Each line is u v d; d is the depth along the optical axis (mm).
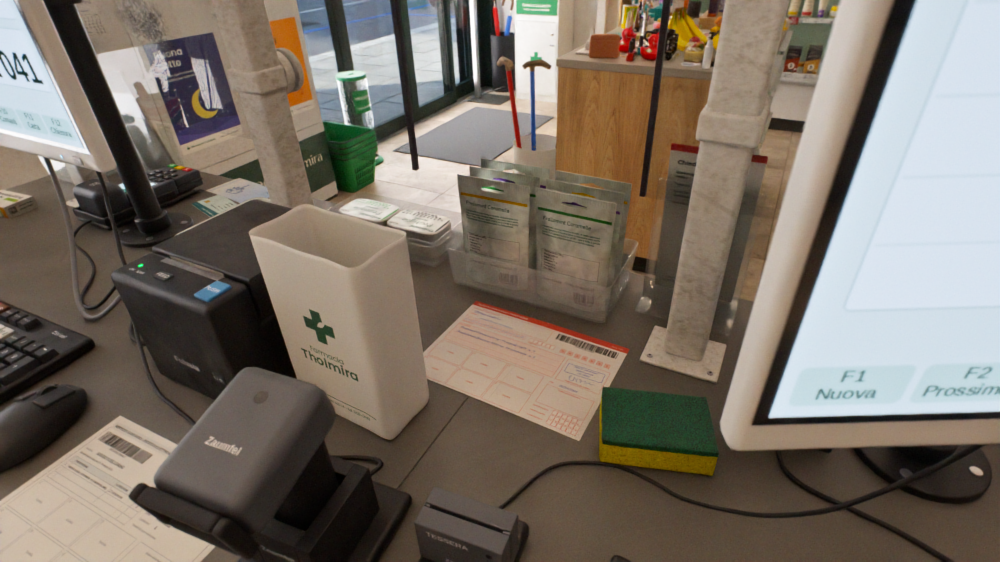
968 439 246
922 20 147
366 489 414
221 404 333
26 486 487
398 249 446
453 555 386
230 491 291
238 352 512
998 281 196
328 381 519
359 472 409
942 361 217
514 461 498
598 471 487
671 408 506
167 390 585
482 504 393
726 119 452
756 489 468
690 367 591
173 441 526
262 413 325
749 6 408
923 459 472
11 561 428
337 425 538
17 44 505
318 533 368
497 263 712
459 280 753
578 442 514
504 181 725
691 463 472
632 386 574
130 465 502
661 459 475
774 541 429
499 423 536
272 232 482
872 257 189
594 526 443
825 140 169
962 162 170
